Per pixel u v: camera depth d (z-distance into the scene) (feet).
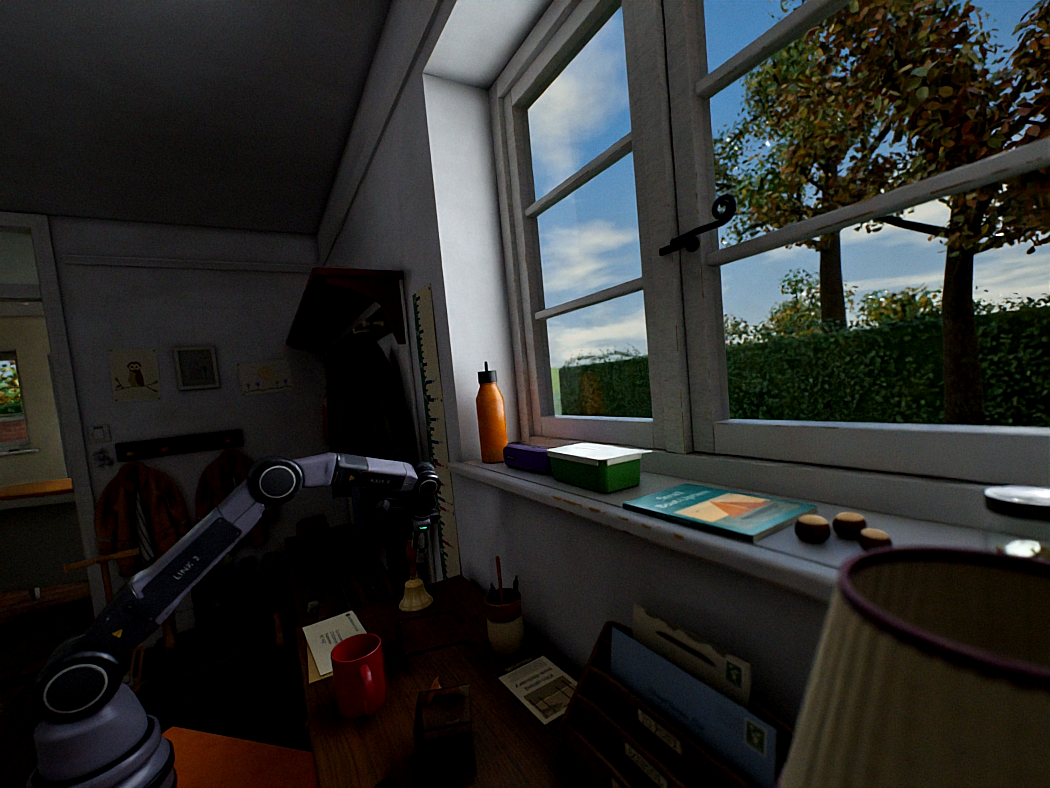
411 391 4.833
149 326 8.325
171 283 8.480
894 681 0.641
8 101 4.895
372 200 5.457
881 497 1.758
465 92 3.868
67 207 7.416
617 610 2.299
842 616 0.752
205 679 7.188
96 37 4.184
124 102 5.079
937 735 0.588
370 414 5.442
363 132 5.451
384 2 4.100
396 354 5.164
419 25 3.474
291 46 4.506
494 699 2.409
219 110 5.367
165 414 8.459
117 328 8.099
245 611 9.091
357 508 6.926
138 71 4.644
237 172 6.818
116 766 2.048
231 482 8.898
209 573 8.834
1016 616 0.837
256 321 9.182
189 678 7.225
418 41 3.576
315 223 9.063
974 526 1.533
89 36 4.166
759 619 1.608
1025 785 0.527
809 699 0.832
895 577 0.901
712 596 1.775
